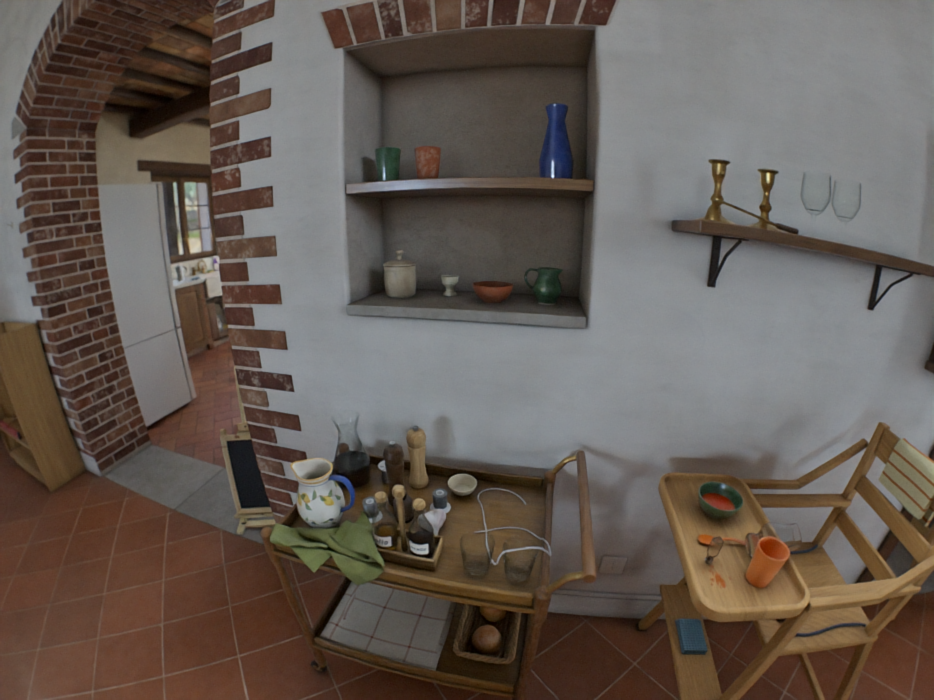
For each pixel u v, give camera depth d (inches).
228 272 43.77
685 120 28.26
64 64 41.73
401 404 44.68
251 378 48.58
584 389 39.25
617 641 45.49
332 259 40.38
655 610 44.21
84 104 53.25
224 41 33.30
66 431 69.69
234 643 42.90
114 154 118.34
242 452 63.72
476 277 48.01
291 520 35.10
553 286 39.71
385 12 29.75
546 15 27.32
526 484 41.95
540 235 44.55
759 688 33.82
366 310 40.49
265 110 35.86
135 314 90.20
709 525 29.06
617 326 36.31
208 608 47.60
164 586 49.56
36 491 63.14
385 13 29.79
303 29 31.78
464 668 36.12
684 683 27.75
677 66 26.58
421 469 41.16
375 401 45.35
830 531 31.07
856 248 21.93
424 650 38.03
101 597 43.81
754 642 40.64
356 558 30.07
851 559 38.33
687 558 25.15
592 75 31.44
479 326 39.44
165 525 62.98
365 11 29.99
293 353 45.73
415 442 39.49
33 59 38.66
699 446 38.43
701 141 28.56
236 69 34.42
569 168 36.03
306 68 33.39
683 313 34.35
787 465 36.59
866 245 26.89
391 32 30.47
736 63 24.94
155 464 81.66
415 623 41.62
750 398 35.33
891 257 21.08
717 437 37.61
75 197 60.64
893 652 30.26
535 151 41.22
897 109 20.94
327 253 40.26
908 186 23.25
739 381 35.07
